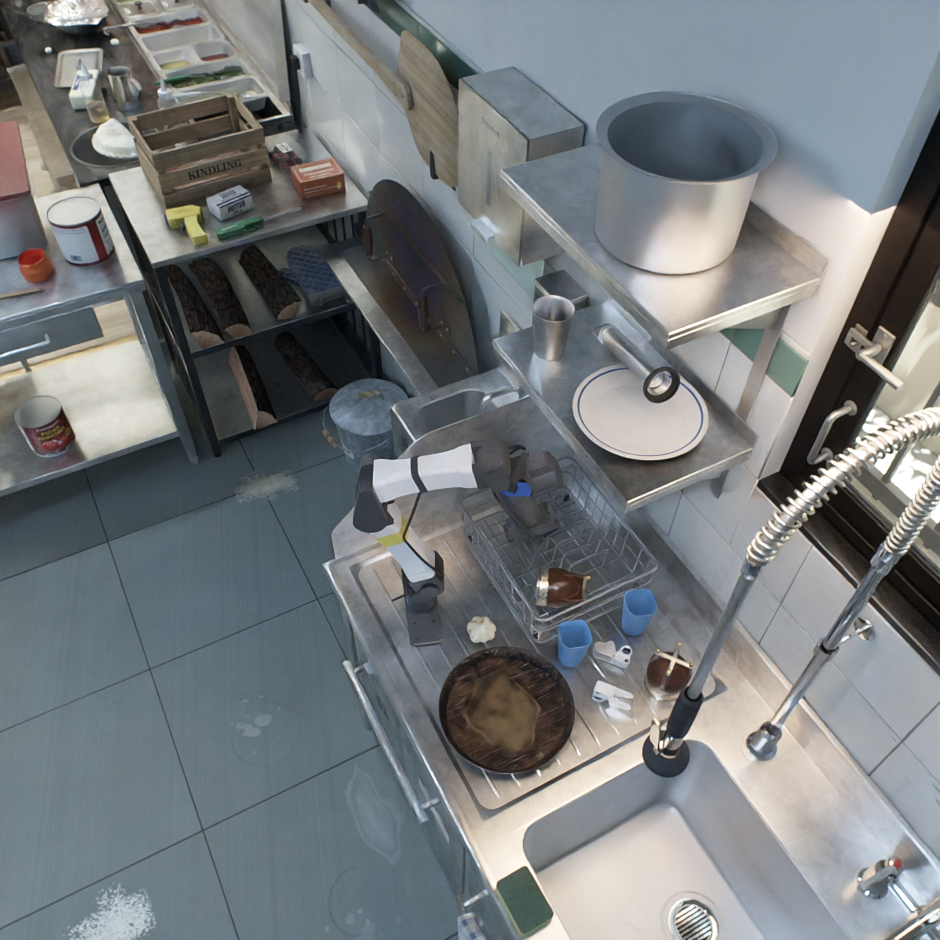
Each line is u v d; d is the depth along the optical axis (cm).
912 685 137.2
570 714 171.4
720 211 115.3
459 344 243.5
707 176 130.5
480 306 236.7
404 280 265.8
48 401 299.8
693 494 174.5
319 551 303.4
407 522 168.7
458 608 189.0
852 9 104.9
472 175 183.2
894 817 150.8
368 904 230.2
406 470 152.8
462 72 197.8
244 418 332.4
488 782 164.4
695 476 147.3
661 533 189.6
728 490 163.1
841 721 157.4
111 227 279.0
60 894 230.6
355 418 304.8
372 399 309.8
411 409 227.0
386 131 252.2
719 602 178.4
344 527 189.0
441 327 247.1
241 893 231.5
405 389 329.2
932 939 141.4
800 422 146.4
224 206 272.0
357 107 266.4
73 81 338.9
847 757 157.5
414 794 183.3
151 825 242.5
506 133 163.8
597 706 174.7
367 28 237.5
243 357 345.3
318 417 345.2
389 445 312.3
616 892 179.9
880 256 119.4
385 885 233.3
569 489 207.7
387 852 238.8
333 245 284.7
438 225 242.6
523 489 155.8
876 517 139.5
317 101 299.2
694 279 122.3
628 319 171.3
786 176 123.6
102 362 334.6
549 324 156.5
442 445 185.3
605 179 119.8
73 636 280.5
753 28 119.4
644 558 197.5
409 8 210.7
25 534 306.3
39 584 293.1
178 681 270.8
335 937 225.0
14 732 259.3
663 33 135.6
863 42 105.2
